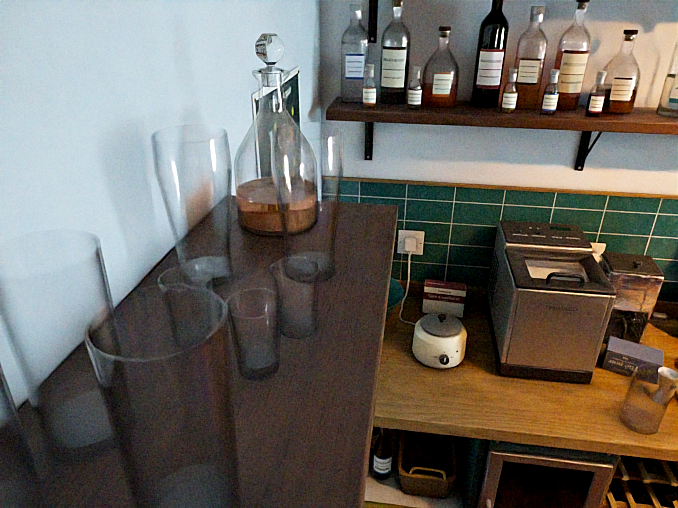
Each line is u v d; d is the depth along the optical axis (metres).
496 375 1.421
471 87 1.472
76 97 0.438
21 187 0.384
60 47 0.414
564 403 1.327
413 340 1.483
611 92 1.313
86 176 0.459
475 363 1.466
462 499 1.554
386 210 0.749
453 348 1.408
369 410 0.394
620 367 1.421
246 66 0.864
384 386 1.379
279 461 0.351
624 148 1.486
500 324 1.428
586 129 1.289
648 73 1.391
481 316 1.677
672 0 1.309
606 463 1.282
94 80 0.461
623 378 1.414
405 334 1.586
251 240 0.657
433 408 1.308
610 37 1.366
